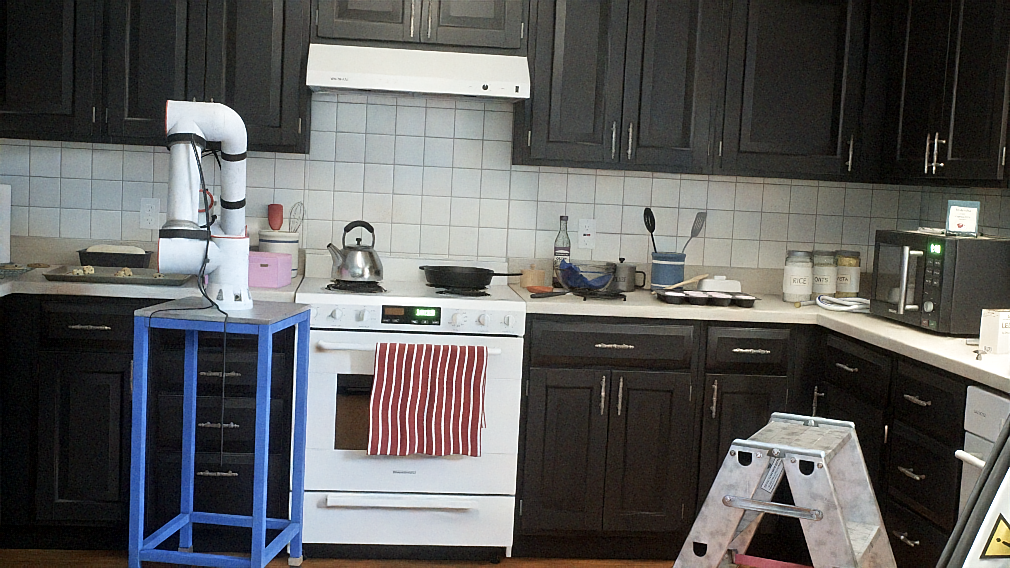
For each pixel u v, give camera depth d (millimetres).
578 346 4191
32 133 4240
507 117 4709
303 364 3868
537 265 4757
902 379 3594
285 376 4117
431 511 4150
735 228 4844
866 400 3889
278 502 4145
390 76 4196
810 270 4538
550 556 4350
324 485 4099
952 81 3990
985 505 550
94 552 4157
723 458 4289
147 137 4262
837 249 4895
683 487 4278
